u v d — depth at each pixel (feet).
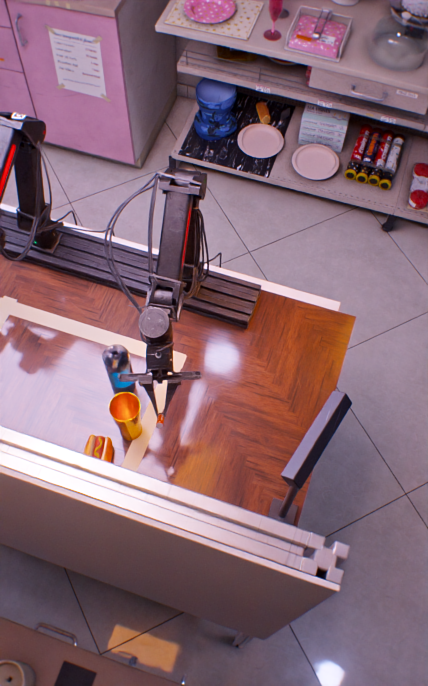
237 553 2.086
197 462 5.113
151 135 10.176
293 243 9.557
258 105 9.891
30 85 9.025
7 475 2.206
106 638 7.113
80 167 10.169
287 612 2.851
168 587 3.558
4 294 5.794
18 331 5.626
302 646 7.098
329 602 7.313
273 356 5.544
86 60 8.312
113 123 9.173
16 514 3.027
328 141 9.513
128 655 7.036
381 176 9.300
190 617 7.227
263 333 5.644
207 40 7.381
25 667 4.144
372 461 8.067
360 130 9.683
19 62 8.698
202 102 9.137
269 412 5.311
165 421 5.265
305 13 7.553
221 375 5.457
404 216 9.187
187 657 7.036
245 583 2.519
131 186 10.009
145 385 4.422
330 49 7.130
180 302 4.554
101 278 5.743
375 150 9.466
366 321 8.972
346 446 8.151
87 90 8.773
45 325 5.655
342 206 9.877
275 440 5.203
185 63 8.638
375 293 9.179
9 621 4.460
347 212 9.826
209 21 7.353
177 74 10.555
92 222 9.689
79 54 8.258
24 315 5.698
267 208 9.846
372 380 8.567
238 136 9.605
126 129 9.194
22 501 2.607
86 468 2.207
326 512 7.774
